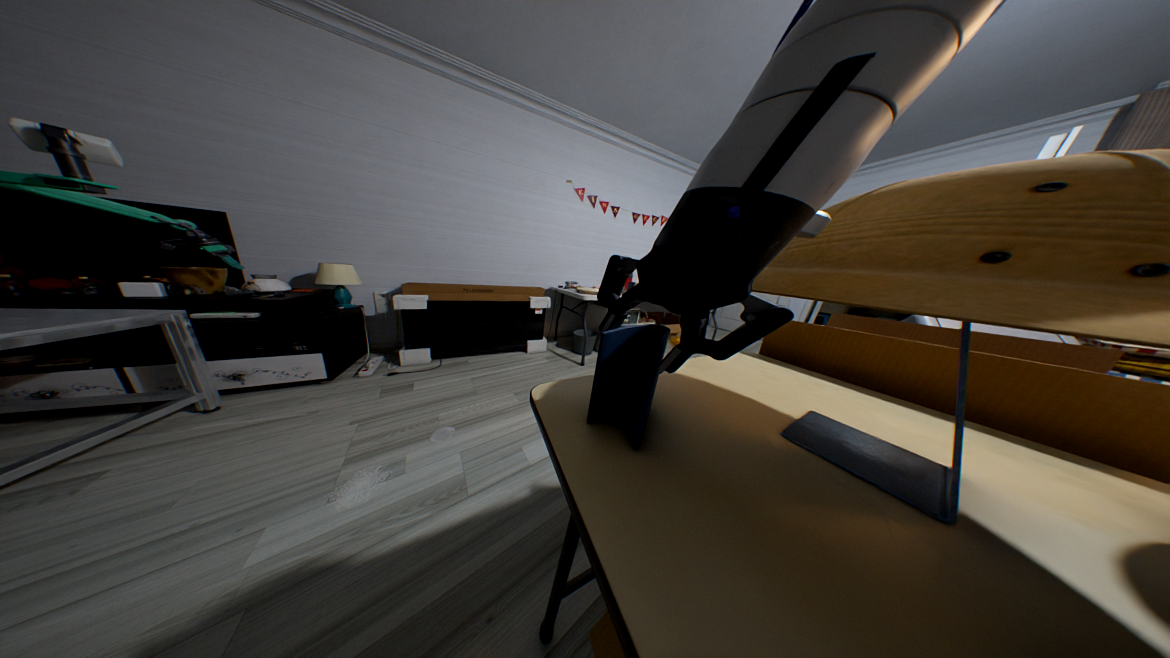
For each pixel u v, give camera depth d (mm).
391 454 771
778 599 109
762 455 200
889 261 145
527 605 449
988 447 234
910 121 1505
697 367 392
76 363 822
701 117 1609
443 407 1041
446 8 1037
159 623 396
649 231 2379
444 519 588
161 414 767
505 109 1529
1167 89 1118
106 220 1012
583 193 1937
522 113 1578
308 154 1218
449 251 1644
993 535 146
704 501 154
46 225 956
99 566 459
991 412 290
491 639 405
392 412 982
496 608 442
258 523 550
